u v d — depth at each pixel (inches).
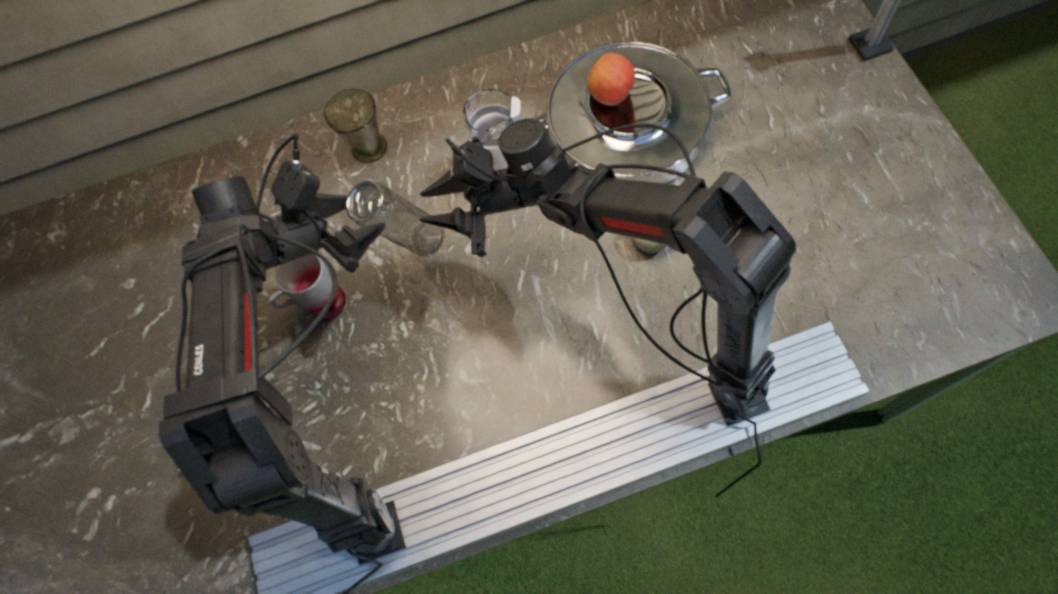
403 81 58.05
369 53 54.10
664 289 45.46
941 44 86.21
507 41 58.43
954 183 46.89
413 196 49.42
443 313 45.90
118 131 52.01
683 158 46.20
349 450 42.91
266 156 51.59
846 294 44.48
